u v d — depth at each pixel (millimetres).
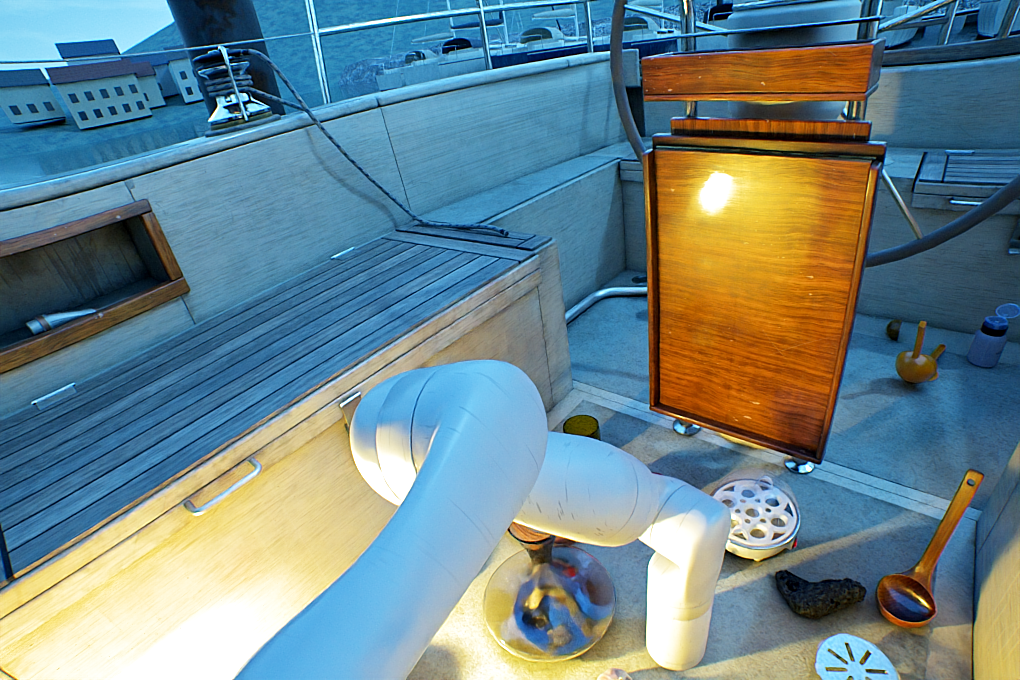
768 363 909
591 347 1554
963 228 885
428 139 1463
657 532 608
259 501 755
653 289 975
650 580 674
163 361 929
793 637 748
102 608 608
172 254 1016
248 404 758
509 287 1071
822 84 610
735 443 1131
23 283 989
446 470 260
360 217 1353
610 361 1477
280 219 1191
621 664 760
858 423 1115
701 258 898
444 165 1518
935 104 1424
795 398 906
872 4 620
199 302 1080
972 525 855
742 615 794
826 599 753
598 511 424
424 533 243
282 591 820
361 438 314
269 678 198
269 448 731
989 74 1327
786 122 739
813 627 755
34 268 997
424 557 240
